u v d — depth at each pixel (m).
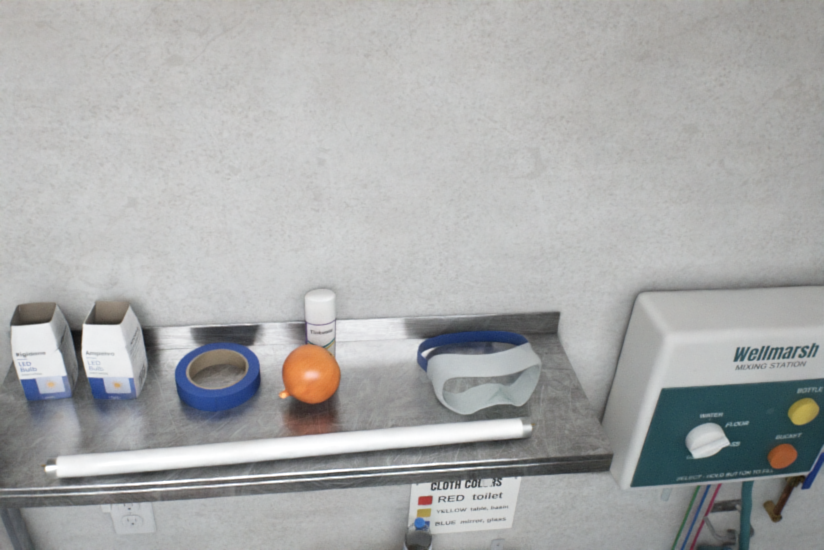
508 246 1.064
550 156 0.993
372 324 1.104
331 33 0.866
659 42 0.925
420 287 1.083
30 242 0.962
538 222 1.048
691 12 0.909
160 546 1.321
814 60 0.965
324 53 0.877
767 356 1.085
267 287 1.048
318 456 0.926
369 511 1.343
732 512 1.494
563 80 0.936
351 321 1.096
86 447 0.918
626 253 1.099
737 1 0.908
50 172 0.913
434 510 1.360
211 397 0.968
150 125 0.898
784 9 0.921
